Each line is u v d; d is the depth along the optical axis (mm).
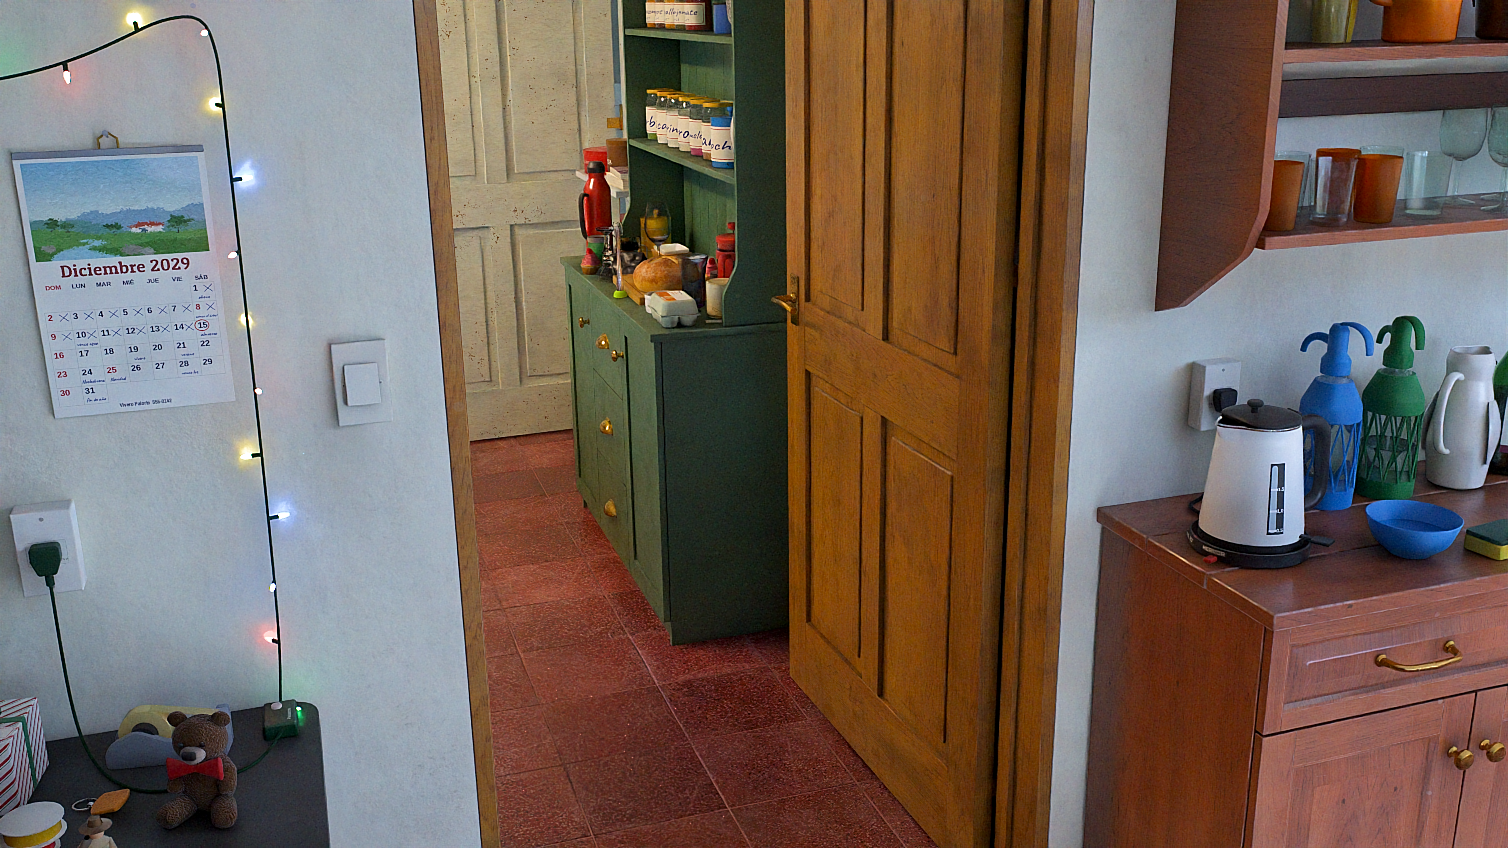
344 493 1951
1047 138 2242
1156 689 2281
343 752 2055
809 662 3459
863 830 2952
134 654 1916
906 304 2741
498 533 4610
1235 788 2106
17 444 1795
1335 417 2294
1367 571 2095
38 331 1767
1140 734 2341
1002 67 2298
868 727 3152
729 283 3569
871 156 2797
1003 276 2405
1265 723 2027
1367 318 2466
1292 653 2018
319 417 1912
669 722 3400
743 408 3676
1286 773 2069
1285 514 2102
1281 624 1963
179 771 1683
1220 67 2085
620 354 3895
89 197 1740
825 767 3193
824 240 3084
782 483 3774
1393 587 2039
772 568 3835
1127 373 2330
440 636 2056
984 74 2350
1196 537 2173
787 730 3356
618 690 3560
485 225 5341
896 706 3024
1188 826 2235
